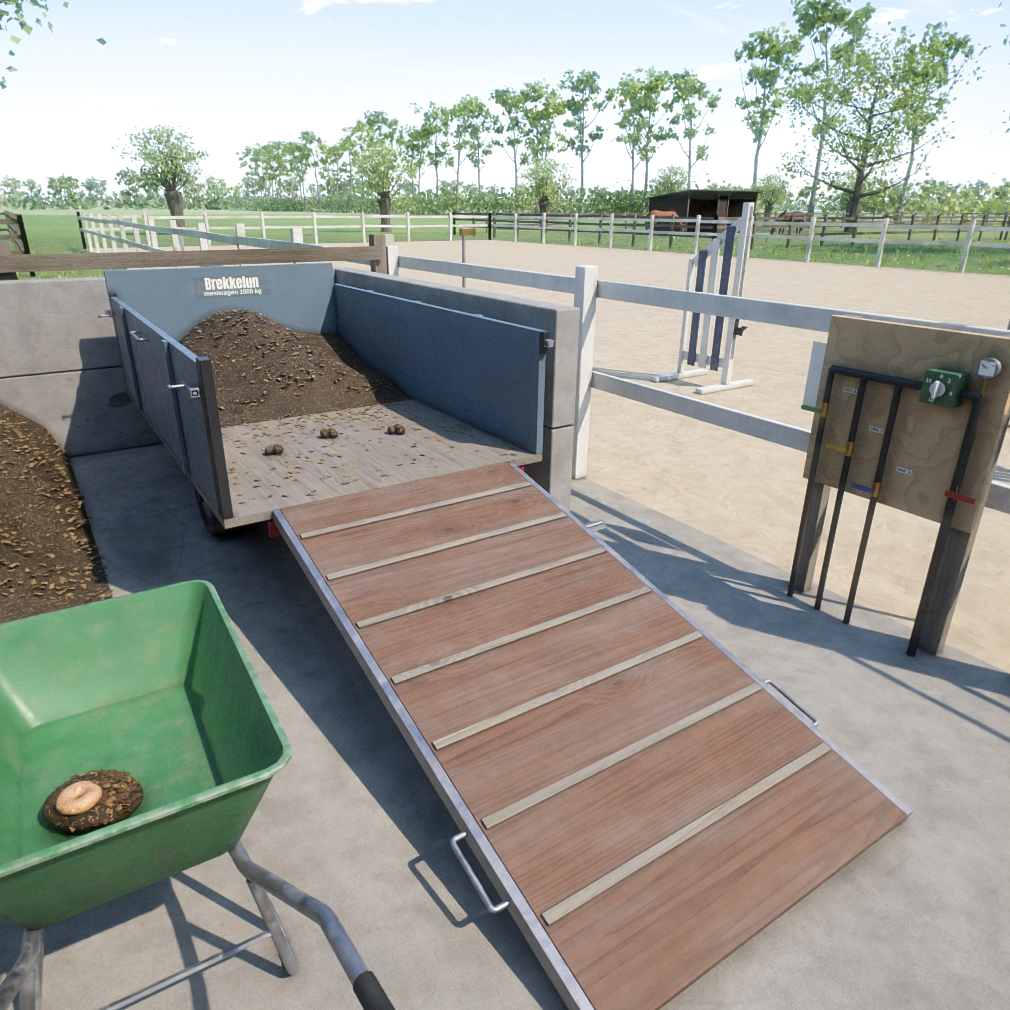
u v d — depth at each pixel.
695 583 3.412
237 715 1.710
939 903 1.843
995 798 2.173
